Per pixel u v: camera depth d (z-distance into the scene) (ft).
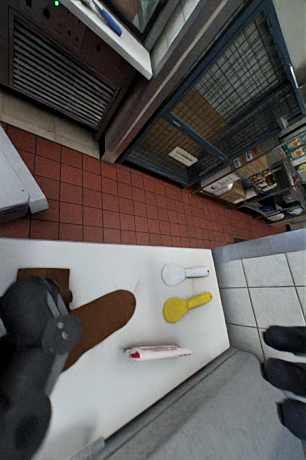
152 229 5.451
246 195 8.494
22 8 2.467
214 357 1.393
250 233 11.224
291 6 3.265
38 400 0.246
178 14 2.637
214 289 1.644
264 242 1.502
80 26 2.696
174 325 1.206
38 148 3.793
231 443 0.871
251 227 11.657
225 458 0.812
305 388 0.480
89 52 3.019
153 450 0.724
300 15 3.397
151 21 2.772
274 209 10.882
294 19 3.444
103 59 3.133
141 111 3.570
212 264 1.736
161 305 1.176
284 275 1.379
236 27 2.522
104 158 4.811
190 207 7.260
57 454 0.660
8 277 0.700
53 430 0.670
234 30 2.552
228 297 1.719
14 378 0.247
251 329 1.536
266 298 1.464
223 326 1.584
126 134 4.098
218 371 1.242
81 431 0.725
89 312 0.856
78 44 2.895
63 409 0.705
